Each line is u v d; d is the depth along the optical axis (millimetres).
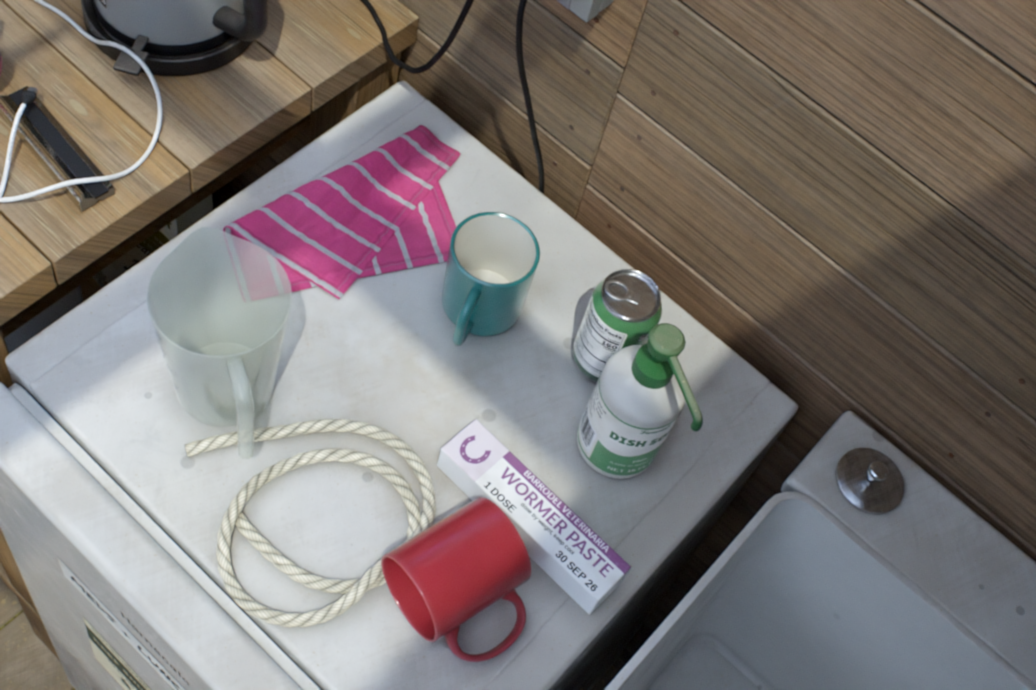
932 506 1204
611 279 1150
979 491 1219
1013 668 1130
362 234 1263
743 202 1206
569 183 1372
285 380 1167
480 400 1191
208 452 1117
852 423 1237
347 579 1079
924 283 1109
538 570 1113
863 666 1269
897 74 998
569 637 1086
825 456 1212
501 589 1041
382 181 1299
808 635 1302
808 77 1061
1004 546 1194
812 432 1342
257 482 1092
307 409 1156
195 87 1267
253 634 1057
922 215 1066
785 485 1202
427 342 1214
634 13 1155
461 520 1045
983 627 1146
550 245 1299
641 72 1195
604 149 1300
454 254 1160
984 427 1164
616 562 1091
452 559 1018
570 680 1247
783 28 1048
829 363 1259
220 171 1258
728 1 1071
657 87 1192
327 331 1202
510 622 1084
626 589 1118
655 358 1057
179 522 1080
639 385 1074
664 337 1034
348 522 1106
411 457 1136
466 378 1201
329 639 1050
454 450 1120
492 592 1035
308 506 1107
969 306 1090
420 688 1041
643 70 1191
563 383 1217
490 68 1347
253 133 1260
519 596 1071
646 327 1139
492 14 1292
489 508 1051
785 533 1231
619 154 1288
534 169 1400
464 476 1117
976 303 1082
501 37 1304
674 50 1149
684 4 1112
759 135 1140
